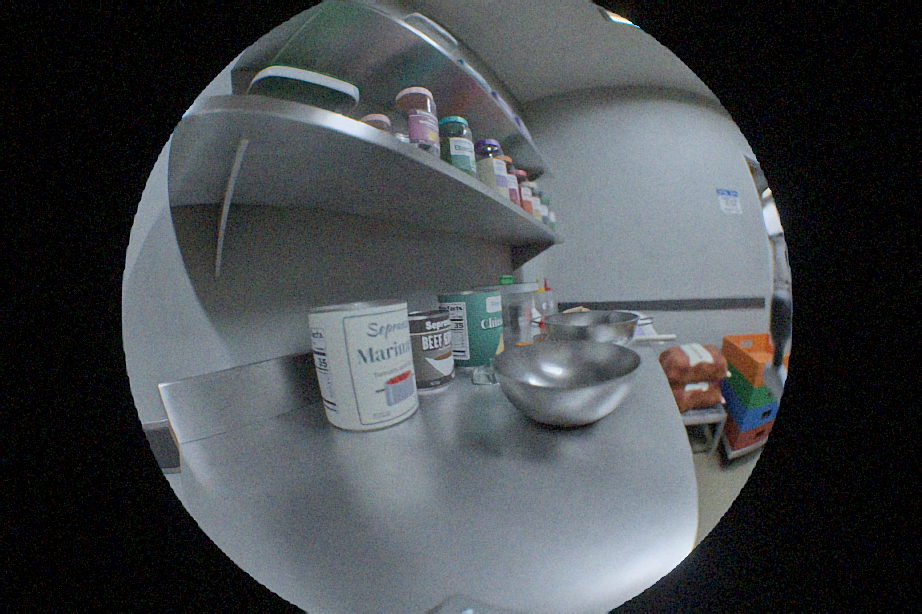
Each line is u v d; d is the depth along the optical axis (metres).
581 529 0.132
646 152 1.270
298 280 0.426
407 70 0.427
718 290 1.118
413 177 0.383
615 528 0.120
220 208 0.246
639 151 1.301
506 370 0.400
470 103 0.595
